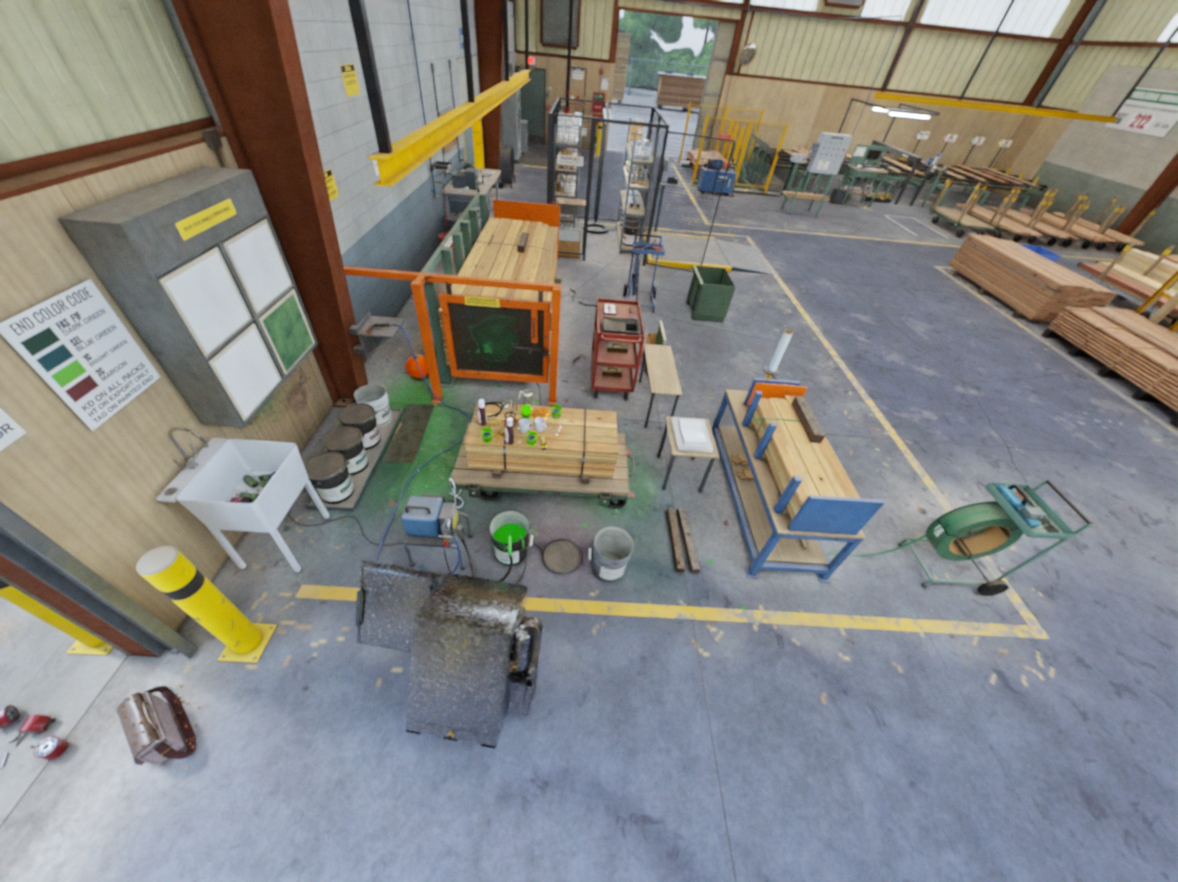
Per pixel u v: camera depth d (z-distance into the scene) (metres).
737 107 15.008
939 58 14.173
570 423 3.772
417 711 2.396
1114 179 12.372
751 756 2.695
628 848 2.347
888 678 3.099
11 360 1.983
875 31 13.759
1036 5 13.292
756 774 2.630
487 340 4.677
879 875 2.346
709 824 2.445
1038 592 3.713
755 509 3.919
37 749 2.391
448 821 2.370
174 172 2.707
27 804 2.291
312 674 2.836
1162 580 3.904
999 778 2.712
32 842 2.192
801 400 3.796
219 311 2.763
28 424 2.062
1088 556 4.037
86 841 2.209
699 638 3.202
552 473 3.821
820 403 5.476
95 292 2.296
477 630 2.278
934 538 3.618
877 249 10.114
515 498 4.011
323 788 2.429
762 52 14.151
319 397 4.454
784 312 7.299
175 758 2.431
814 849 2.403
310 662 2.886
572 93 14.839
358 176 4.918
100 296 2.322
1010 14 13.448
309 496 3.850
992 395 5.923
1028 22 13.547
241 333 2.965
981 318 7.742
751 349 6.321
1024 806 2.618
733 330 6.699
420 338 5.851
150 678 2.749
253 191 2.971
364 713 2.702
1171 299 6.637
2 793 2.314
